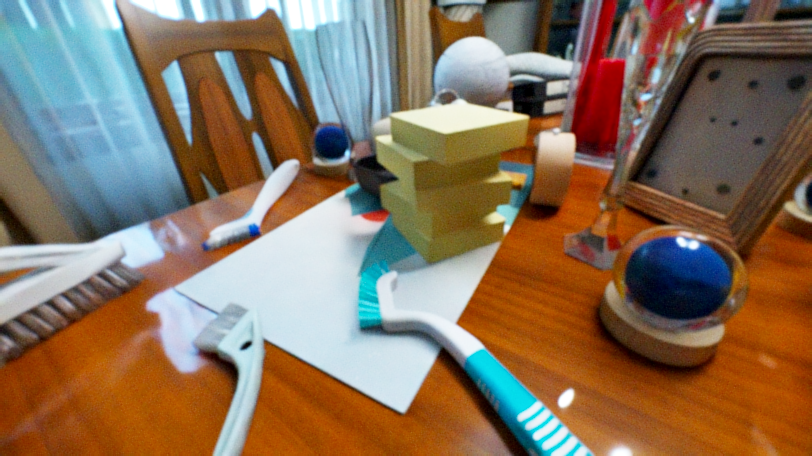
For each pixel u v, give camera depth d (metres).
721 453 0.190
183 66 0.733
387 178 0.437
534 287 0.321
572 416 0.212
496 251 0.377
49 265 0.272
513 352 0.256
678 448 0.193
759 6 1.571
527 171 0.588
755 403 0.215
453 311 0.292
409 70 1.872
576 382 0.232
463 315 0.292
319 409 0.221
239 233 0.409
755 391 0.222
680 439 0.198
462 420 0.212
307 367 0.250
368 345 0.262
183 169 0.730
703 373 0.235
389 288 0.295
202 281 0.341
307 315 0.294
